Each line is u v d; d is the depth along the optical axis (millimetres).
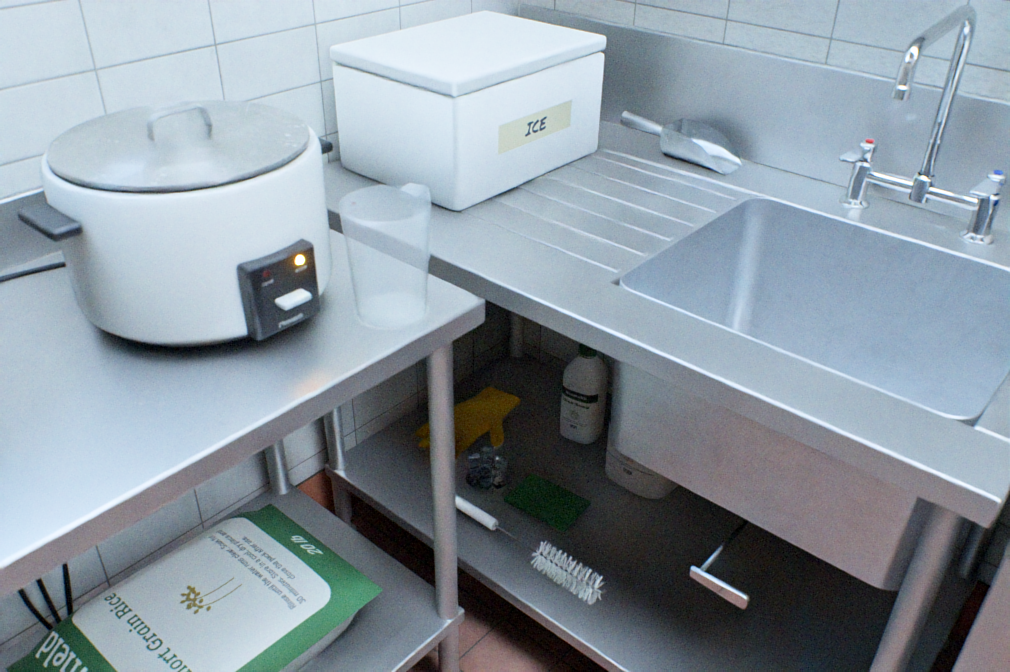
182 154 1009
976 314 1362
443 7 1737
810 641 1532
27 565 807
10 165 1225
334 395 1041
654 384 1279
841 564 1189
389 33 1566
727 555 1700
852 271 1469
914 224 1434
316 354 1082
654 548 1712
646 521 1775
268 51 1472
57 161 1003
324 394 1028
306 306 1092
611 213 1461
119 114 1142
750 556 1699
